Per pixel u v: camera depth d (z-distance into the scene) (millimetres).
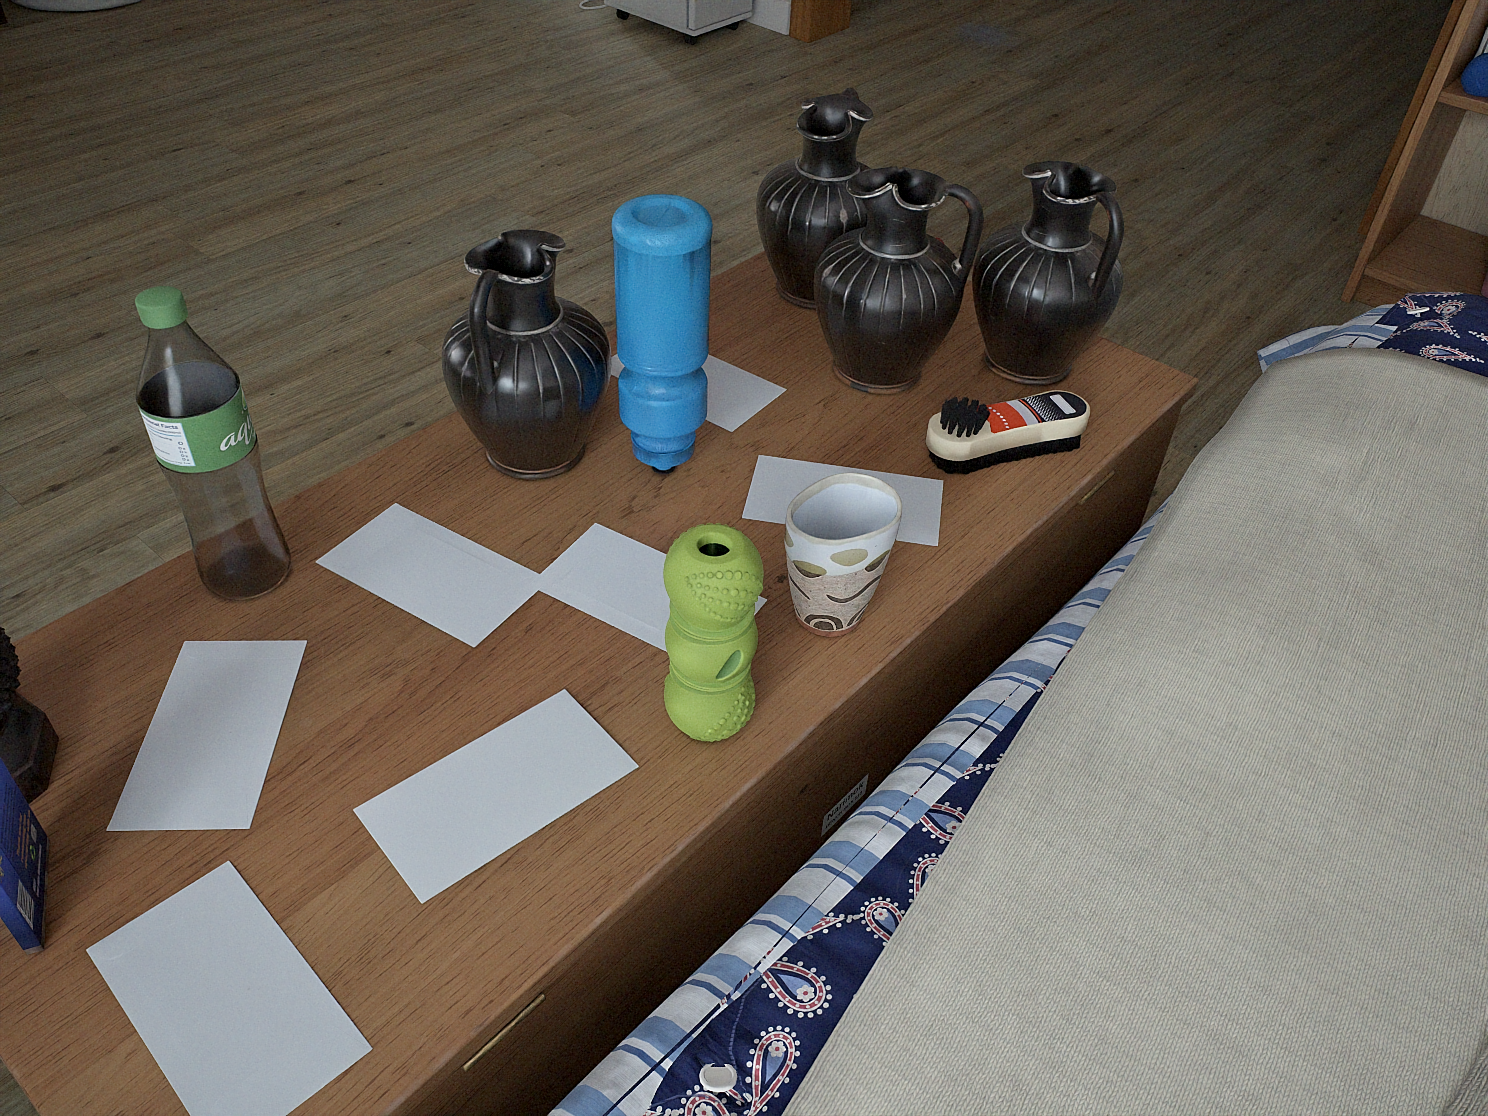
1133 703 739
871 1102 552
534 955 709
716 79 2937
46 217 2290
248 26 3075
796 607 904
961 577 968
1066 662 767
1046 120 2831
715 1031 588
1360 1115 557
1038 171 1105
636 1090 569
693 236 876
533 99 2801
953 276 1084
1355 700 747
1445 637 794
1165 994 598
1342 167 2700
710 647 763
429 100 2773
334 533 977
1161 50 3213
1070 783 691
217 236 2262
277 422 1842
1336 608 805
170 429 803
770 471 1058
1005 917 625
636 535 990
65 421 1823
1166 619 795
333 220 2327
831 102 1192
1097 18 3384
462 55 2986
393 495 1015
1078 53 3171
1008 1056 571
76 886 731
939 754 731
